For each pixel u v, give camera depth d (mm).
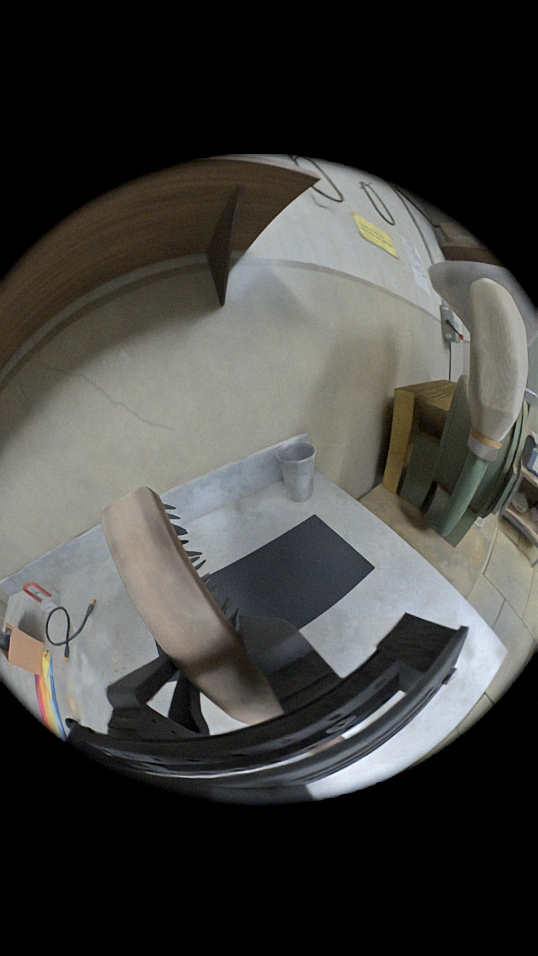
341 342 339
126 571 73
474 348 86
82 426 225
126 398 245
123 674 127
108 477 290
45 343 108
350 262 212
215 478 370
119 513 83
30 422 156
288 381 348
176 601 71
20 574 202
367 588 203
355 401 442
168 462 333
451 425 236
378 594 190
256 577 261
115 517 82
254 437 383
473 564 246
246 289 219
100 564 327
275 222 121
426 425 370
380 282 259
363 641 147
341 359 363
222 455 374
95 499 294
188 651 62
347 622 175
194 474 369
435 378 582
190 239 97
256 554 295
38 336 89
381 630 149
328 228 135
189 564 85
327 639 165
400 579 193
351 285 256
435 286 104
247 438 378
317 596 215
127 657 155
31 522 218
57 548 267
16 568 201
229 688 54
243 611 219
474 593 429
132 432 277
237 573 272
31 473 190
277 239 156
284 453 364
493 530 263
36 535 235
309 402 392
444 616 117
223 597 242
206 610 72
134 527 82
